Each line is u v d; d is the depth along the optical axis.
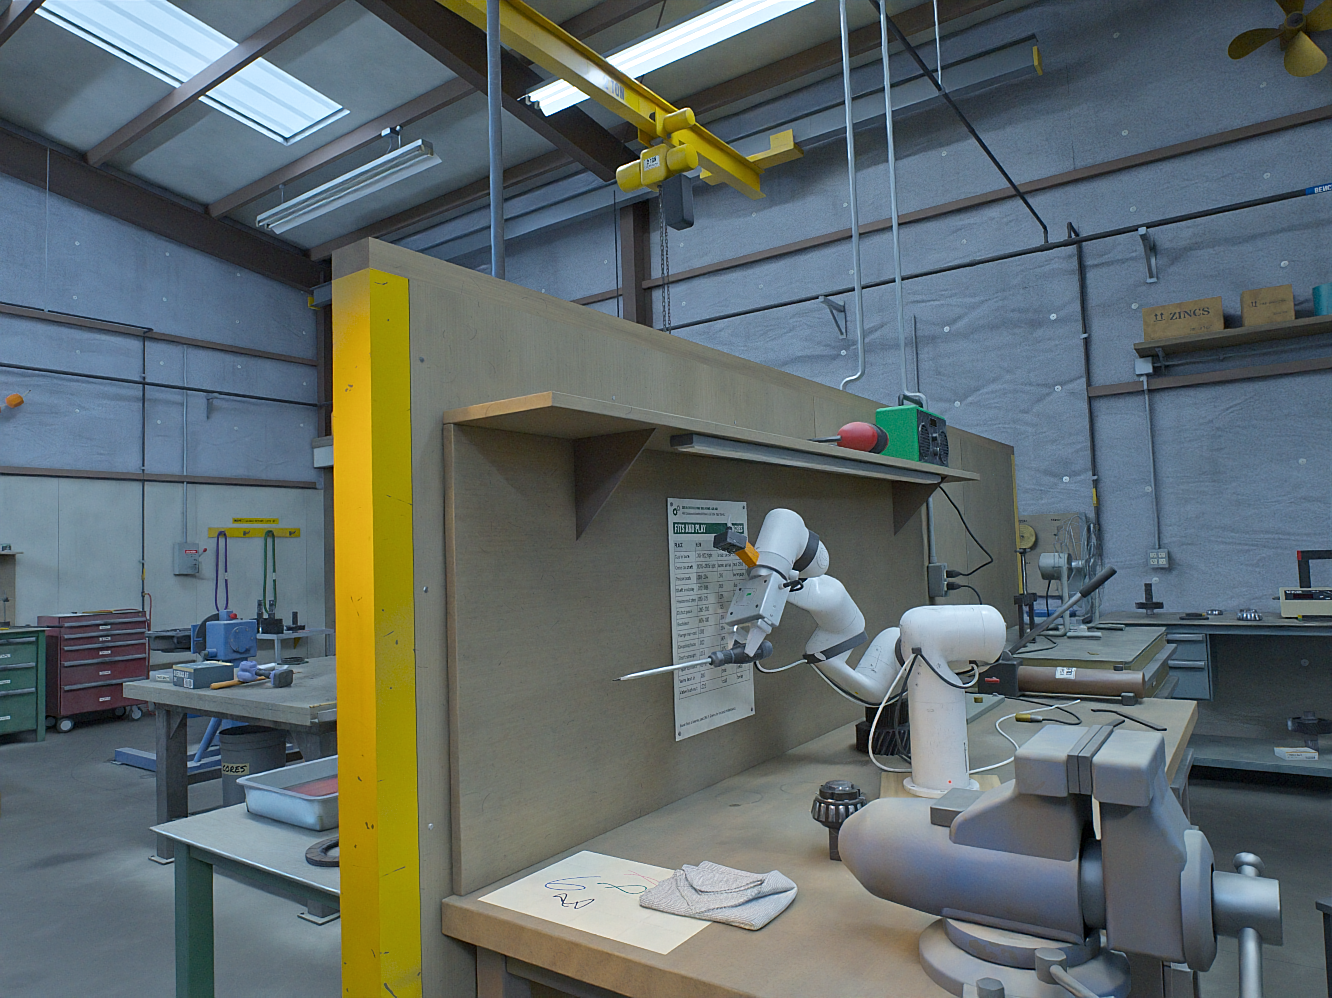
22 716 6.768
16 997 2.692
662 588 1.521
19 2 5.972
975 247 5.873
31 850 4.140
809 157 6.608
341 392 1.114
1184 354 5.129
